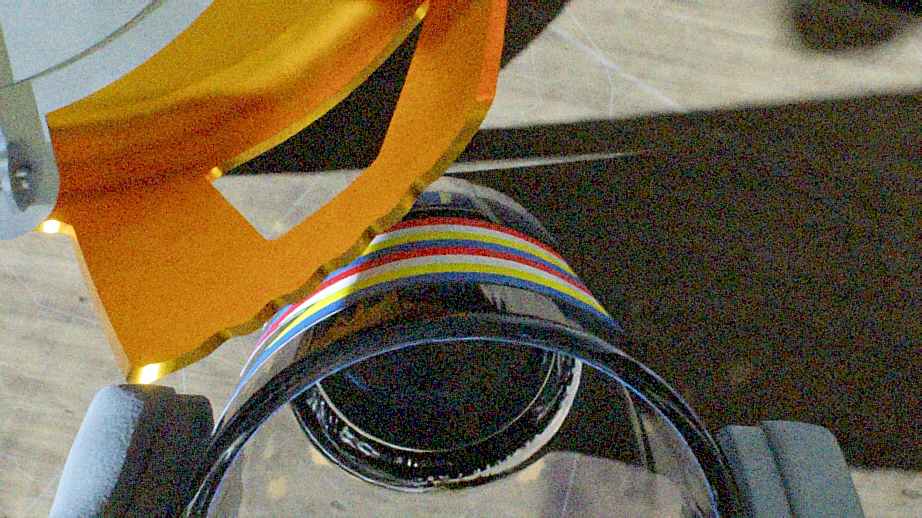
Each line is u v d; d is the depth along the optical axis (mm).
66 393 184
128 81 171
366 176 123
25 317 180
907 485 195
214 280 125
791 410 191
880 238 184
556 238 181
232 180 176
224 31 170
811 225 183
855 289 186
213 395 185
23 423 185
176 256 137
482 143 177
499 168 178
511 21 172
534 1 172
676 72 175
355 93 174
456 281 129
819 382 190
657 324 186
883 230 183
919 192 182
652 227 181
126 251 143
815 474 137
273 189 177
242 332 112
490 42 117
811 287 185
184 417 141
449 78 122
